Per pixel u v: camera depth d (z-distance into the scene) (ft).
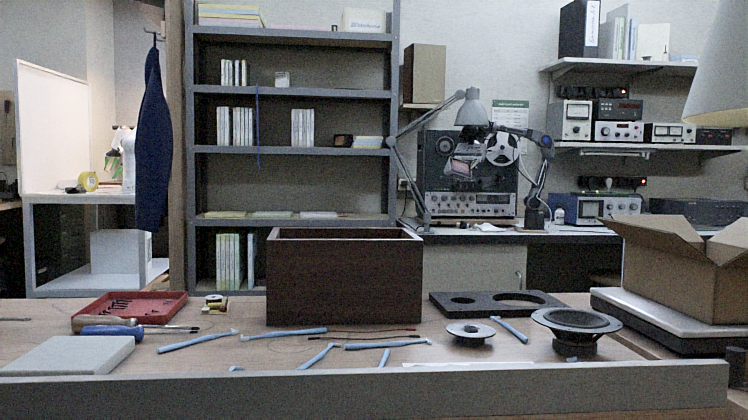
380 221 8.867
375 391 2.191
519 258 7.951
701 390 2.354
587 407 2.301
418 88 9.038
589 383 2.292
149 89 7.815
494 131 8.053
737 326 2.987
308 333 3.246
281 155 9.610
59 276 13.973
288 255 3.382
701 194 10.568
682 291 3.214
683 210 9.224
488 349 3.050
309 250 3.394
